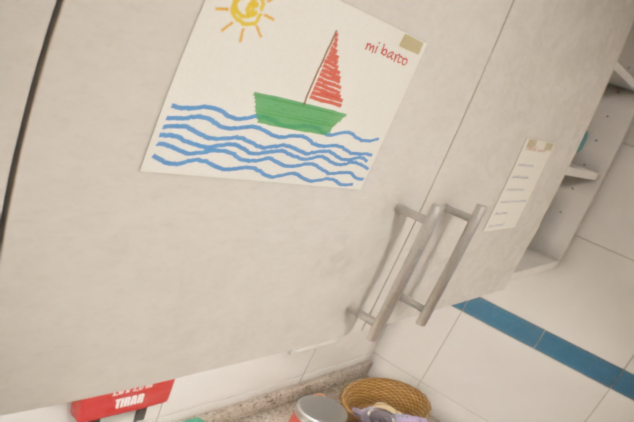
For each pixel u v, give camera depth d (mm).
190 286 401
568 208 1184
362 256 545
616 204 1135
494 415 1305
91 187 306
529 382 1253
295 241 460
